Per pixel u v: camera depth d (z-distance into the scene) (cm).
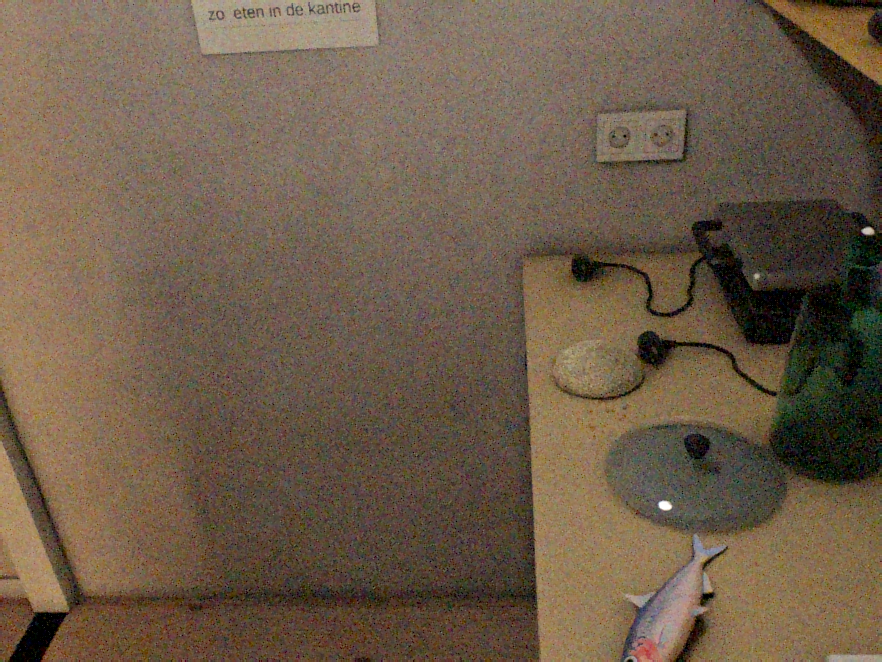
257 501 196.1
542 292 147.9
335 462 188.8
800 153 147.6
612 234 157.4
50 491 198.6
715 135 147.0
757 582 90.4
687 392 120.2
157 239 163.8
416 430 183.0
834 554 93.1
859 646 82.9
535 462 109.4
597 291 146.9
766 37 138.4
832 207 140.8
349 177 155.0
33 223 163.7
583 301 144.3
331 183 155.8
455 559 201.5
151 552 206.6
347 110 148.8
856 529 96.0
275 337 173.3
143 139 153.8
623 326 136.5
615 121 145.8
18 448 191.4
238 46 144.0
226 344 174.9
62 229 163.9
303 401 181.0
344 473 190.3
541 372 126.8
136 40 144.9
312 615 206.1
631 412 117.1
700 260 153.4
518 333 169.3
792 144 146.9
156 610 210.6
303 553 203.6
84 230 163.8
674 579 89.3
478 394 177.3
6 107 152.4
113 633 205.3
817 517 98.0
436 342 171.5
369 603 208.2
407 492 191.9
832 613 86.4
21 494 192.8
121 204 160.5
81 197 160.3
